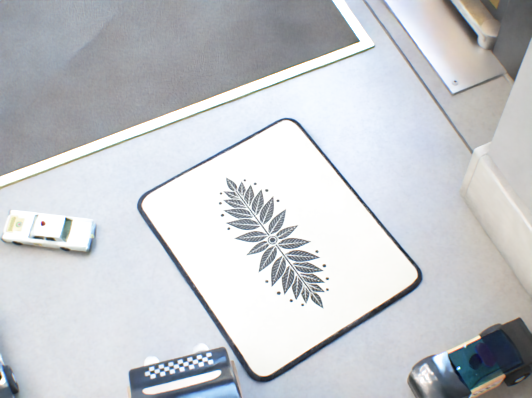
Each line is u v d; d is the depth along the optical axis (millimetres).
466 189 887
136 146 936
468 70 985
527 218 801
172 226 882
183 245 871
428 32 1013
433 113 960
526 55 716
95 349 820
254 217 888
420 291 852
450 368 780
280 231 880
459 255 872
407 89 976
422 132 947
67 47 1000
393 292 846
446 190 910
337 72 988
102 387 802
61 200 902
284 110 961
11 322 834
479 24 991
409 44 1009
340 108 963
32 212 878
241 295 844
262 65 988
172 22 1020
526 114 749
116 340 825
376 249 870
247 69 985
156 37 1008
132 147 936
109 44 1003
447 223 890
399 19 1024
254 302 840
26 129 942
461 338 827
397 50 1005
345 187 906
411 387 788
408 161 928
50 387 802
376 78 984
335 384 804
